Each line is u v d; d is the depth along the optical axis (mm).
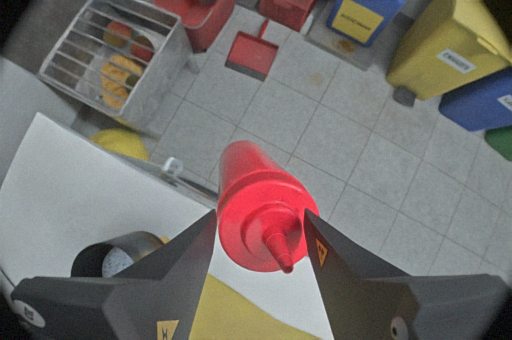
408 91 1308
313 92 1342
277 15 1321
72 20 894
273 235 115
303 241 135
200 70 1340
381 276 69
